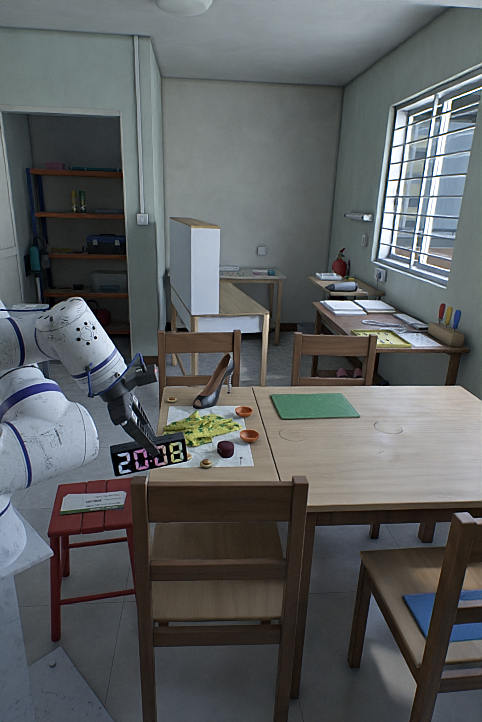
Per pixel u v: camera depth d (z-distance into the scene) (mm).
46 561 2003
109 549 2080
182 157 4920
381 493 1253
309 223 5248
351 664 1575
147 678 1231
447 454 1459
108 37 3479
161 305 4687
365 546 2145
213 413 1690
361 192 4326
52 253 4832
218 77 4622
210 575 1139
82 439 1100
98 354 879
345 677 1553
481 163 2516
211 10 2984
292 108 4854
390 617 1275
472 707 1474
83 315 859
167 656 1605
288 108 4851
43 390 1120
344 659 1614
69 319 840
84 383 897
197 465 1358
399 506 1220
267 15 3038
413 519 1293
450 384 2670
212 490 1061
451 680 1108
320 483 1289
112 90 3592
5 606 1093
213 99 4768
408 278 3372
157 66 4230
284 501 1080
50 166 4599
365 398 1858
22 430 1033
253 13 3012
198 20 3158
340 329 2936
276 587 1325
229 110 4812
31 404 1087
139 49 3520
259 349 4921
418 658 1131
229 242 5244
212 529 1548
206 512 1079
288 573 1140
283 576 1151
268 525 1575
